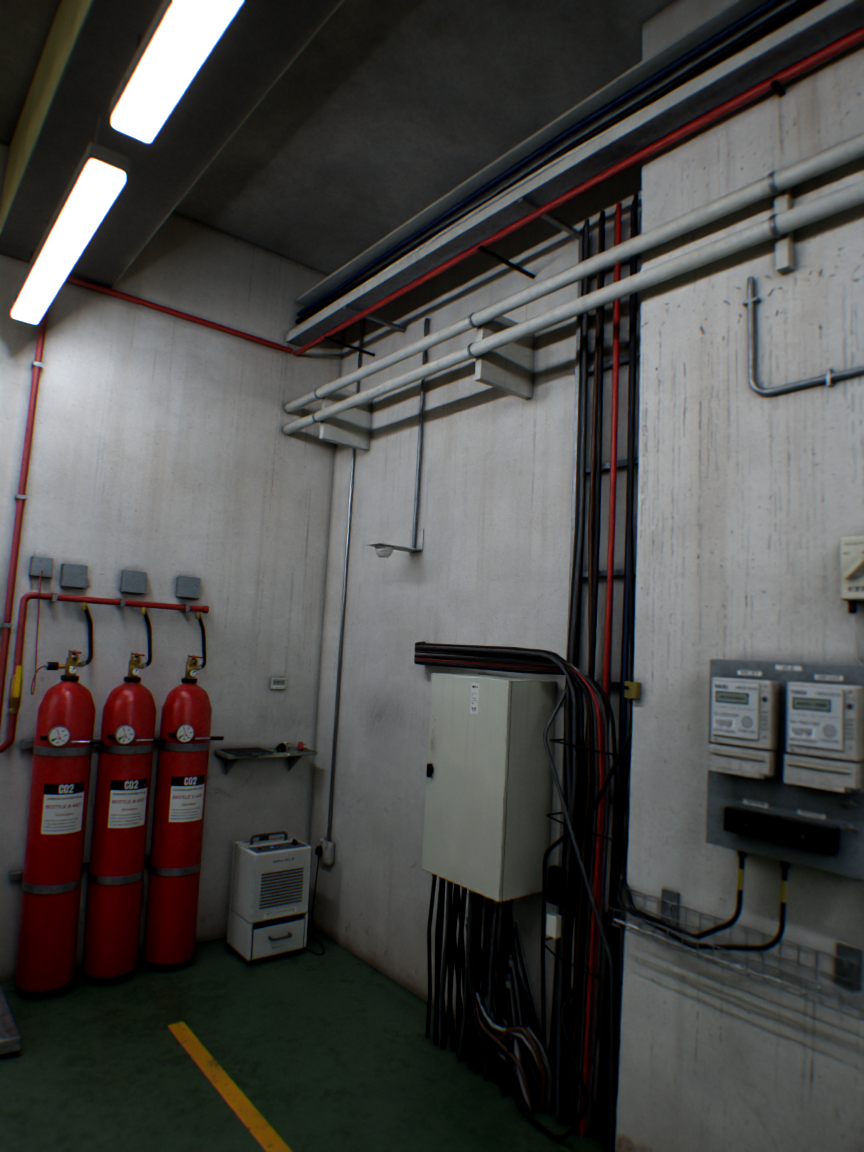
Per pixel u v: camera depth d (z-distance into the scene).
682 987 2.185
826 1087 1.832
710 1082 2.077
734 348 2.286
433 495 3.916
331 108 3.271
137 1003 3.312
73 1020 3.115
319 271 4.774
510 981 2.869
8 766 3.494
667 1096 2.177
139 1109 2.544
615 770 2.628
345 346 4.414
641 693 2.424
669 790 2.302
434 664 3.583
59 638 3.674
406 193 3.887
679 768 2.283
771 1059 1.951
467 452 3.732
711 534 2.285
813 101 2.149
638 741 2.412
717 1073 2.065
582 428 2.967
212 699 4.181
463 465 3.746
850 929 1.839
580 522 2.923
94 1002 3.288
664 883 2.277
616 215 2.938
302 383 4.662
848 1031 1.810
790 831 1.808
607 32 2.765
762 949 1.946
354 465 4.586
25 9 2.757
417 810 3.737
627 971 2.342
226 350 4.335
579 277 2.734
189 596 4.063
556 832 3.013
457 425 3.819
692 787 2.240
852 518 1.954
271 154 3.613
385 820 3.940
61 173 2.897
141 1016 3.198
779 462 2.133
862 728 1.727
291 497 4.574
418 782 3.755
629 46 2.825
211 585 4.211
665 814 2.303
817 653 1.990
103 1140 2.362
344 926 4.136
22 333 3.621
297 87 3.149
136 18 2.121
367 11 2.732
